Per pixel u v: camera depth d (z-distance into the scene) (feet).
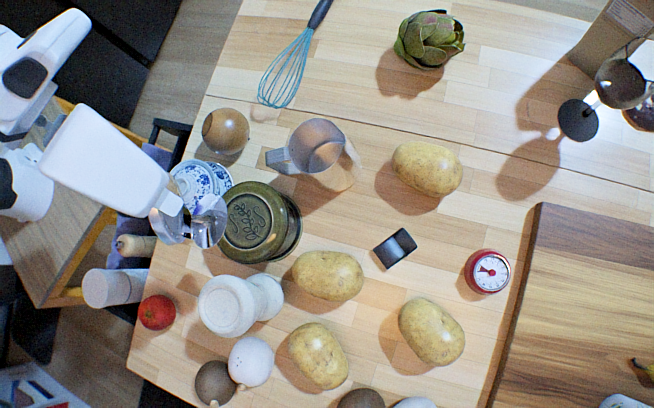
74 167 0.615
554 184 1.594
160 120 2.240
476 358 1.521
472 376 1.507
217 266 1.894
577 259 1.417
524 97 1.705
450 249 1.652
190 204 1.712
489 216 1.640
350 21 2.009
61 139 0.623
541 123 1.662
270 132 1.978
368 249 1.739
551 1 4.741
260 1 2.188
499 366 1.464
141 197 0.705
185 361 1.827
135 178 0.690
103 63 4.900
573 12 4.630
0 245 4.176
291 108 1.980
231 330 1.221
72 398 5.114
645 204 1.460
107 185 0.655
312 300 1.748
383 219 1.752
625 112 1.562
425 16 1.586
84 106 0.653
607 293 1.352
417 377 1.563
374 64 1.922
